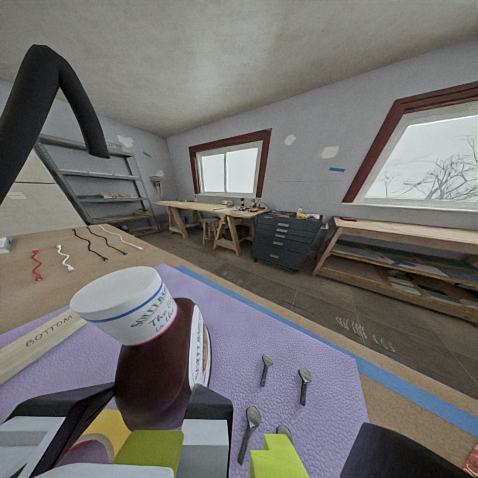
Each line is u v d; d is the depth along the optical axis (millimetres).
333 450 122
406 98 956
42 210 1196
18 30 813
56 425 57
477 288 1194
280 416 140
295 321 247
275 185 1755
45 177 1149
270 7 673
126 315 67
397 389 164
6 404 141
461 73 827
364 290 1249
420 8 658
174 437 51
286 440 57
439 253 1229
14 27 799
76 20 754
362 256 1112
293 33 779
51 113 1454
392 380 172
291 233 1186
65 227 1344
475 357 749
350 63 944
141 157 2246
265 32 779
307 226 1081
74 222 1383
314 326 239
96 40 854
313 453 120
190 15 715
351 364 185
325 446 124
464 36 764
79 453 117
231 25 752
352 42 814
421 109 967
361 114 1108
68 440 63
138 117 1765
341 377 171
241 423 135
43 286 311
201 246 2100
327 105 1188
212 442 54
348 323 921
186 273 378
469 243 742
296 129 1379
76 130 1624
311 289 1237
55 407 62
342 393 157
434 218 1150
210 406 68
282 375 171
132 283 76
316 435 129
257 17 713
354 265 1430
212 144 1971
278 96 1291
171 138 2368
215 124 1819
